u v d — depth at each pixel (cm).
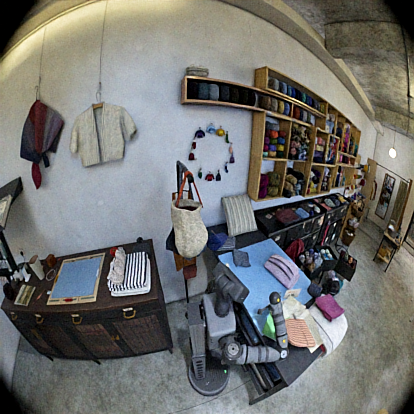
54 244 110.7
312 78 151.0
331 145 172.5
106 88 87.8
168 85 107.9
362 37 53.4
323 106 157.3
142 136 117.4
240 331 108.5
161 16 76.5
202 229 94.4
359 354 109.5
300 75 143.9
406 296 132.6
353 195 337.8
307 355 66.9
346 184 264.1
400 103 107.2
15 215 73.9
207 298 80.9
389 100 135.7
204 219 175.2
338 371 106.0
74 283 93.4
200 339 74.9
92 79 78.6
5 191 55.1
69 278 95.6
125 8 60.1
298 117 151.8
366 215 421.5
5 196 53.9
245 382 125.2
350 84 159.8
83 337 89.1
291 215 190.8
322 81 158.3
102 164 111.2
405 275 176.1
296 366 63.2
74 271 103.0
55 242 110.8
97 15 51.8
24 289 65.4
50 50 42.9
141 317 103.0
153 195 142.0
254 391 115.8
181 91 112.3
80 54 62.7
